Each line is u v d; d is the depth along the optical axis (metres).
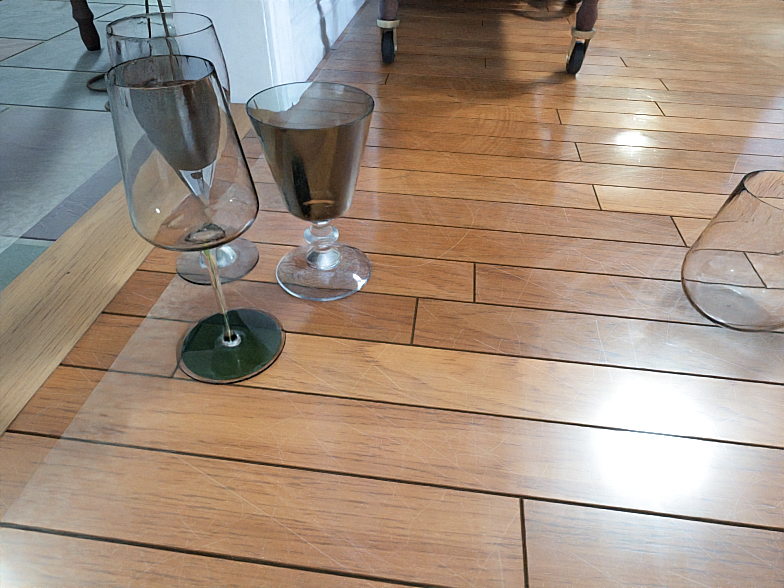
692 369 0.391
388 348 0.402
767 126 0.744
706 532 0.298
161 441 0.336
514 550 0.288
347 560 0.282
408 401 0.364
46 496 0.307
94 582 0.272
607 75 0.902
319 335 0.412
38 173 0.601
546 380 0.381
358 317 0.428
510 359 0.396
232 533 0.292
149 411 0.354
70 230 0.511
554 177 0.617
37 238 0.505
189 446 0.334
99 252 0.480
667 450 0.338
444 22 1.153
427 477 0.320
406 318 0.428
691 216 0.556
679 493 0.315
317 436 0.341
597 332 0.420
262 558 0.282
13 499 0.305
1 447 0.331
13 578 0.272
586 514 0.304
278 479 0.318
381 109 0.766
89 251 0.481
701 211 0.564
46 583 0.271
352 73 0.884
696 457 0.334
